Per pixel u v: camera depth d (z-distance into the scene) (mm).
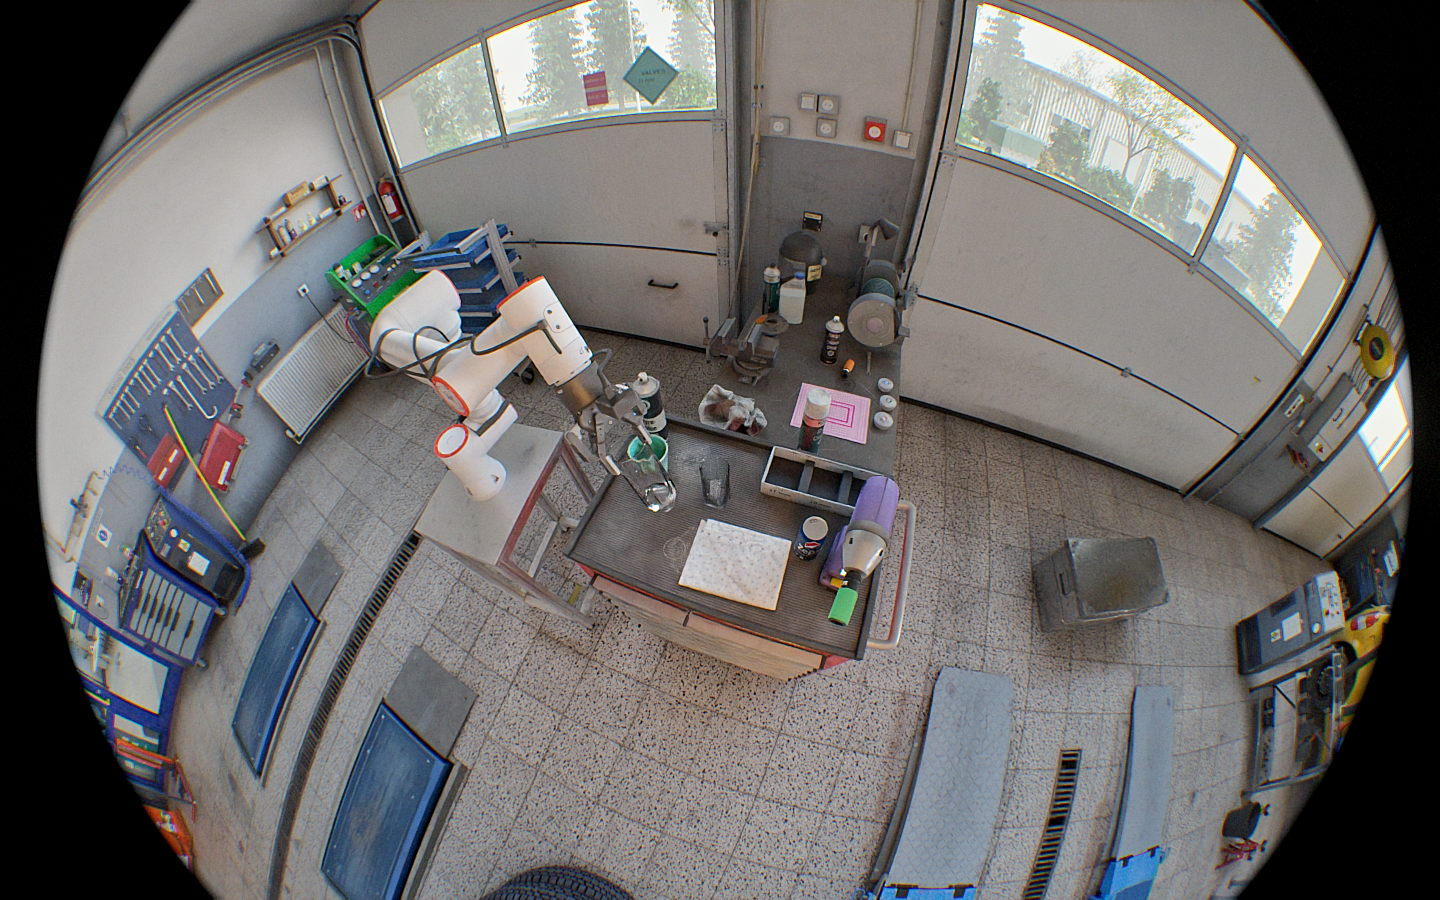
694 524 906
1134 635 1322
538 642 1578
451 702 1334
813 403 982
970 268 1629
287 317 1926
